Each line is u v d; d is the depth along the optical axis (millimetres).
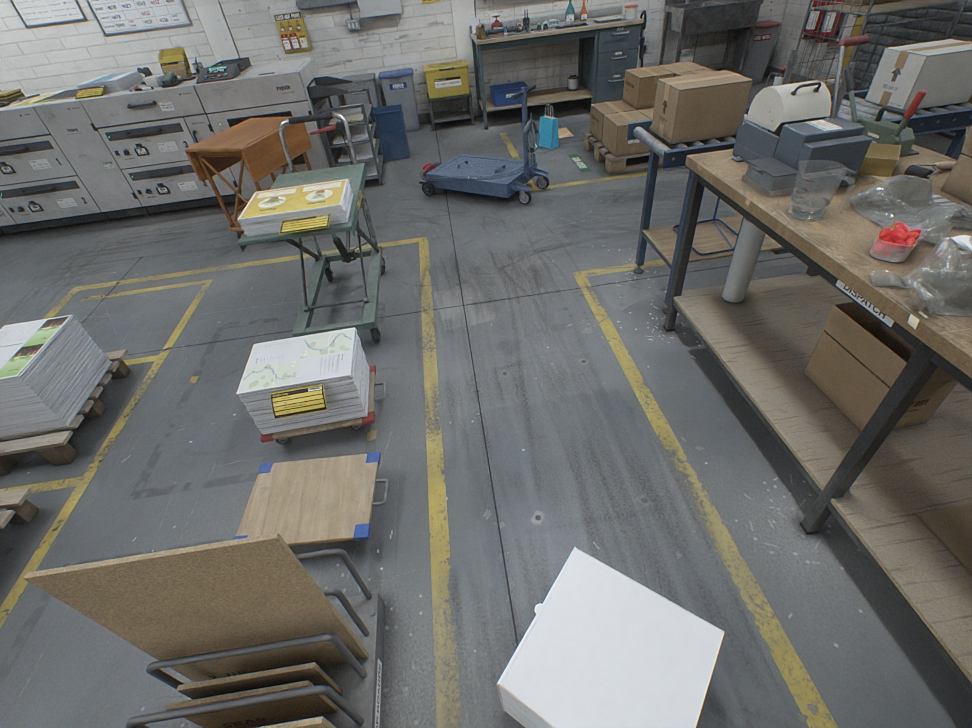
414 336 2647
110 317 3119
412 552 1686
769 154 1688
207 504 1925
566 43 5649
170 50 4071
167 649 1157
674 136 2094
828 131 1513
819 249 1317
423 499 1846
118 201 4281
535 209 3756
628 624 1217
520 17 5429
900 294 1133
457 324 2693
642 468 1858
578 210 3668
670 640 1180
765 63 5777
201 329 2907
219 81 3798
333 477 1816
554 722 1079
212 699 1101
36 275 3712
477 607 1524
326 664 1344
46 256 3974
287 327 2834
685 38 5588
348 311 2902
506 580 1579
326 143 4199
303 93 3910
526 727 1266
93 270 3683
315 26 5258
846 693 1268
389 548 1705
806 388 1800
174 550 902
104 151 4009
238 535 1665
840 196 1542
